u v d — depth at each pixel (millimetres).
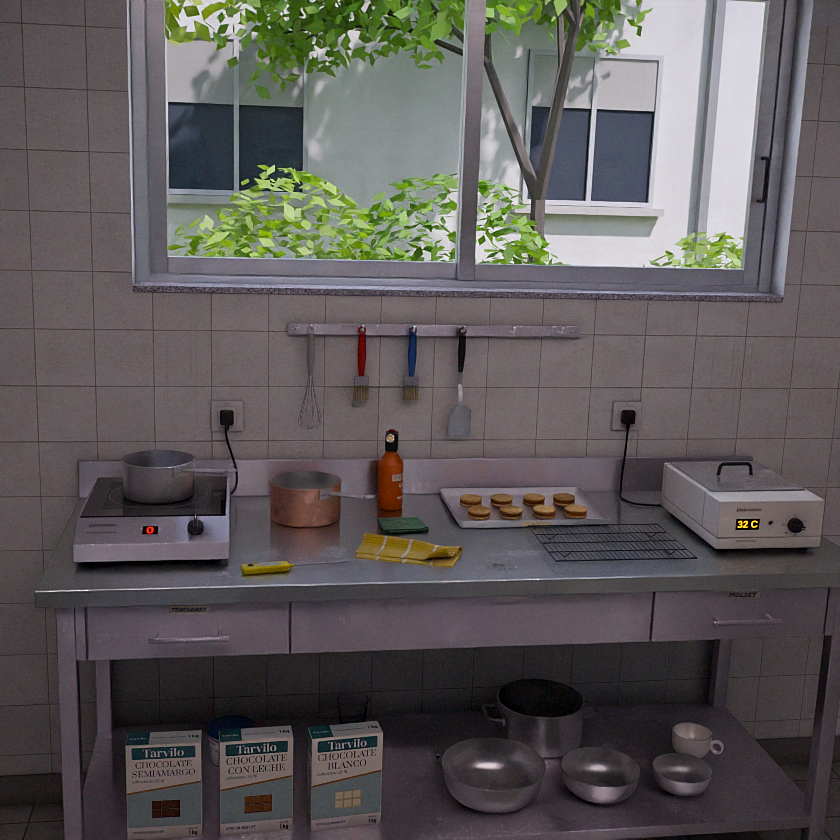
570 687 3202
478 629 2550
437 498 3103
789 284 3192
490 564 2590
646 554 2644
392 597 2464
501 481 3169
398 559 2596
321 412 3066
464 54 3052
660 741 3155
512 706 3242
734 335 3200
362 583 2447
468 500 3007
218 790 2833
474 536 2787
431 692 3297
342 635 2503
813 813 2795
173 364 2977
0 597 3042
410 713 3301
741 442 3275
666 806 2828
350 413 3079
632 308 3137
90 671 3125
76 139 2820
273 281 3055
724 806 2837
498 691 3161
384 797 2827
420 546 2652
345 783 2665
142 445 3011
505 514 2921
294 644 2490
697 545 2774
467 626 2544
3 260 2856
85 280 2897
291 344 3014
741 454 3283
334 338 3028
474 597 2531
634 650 3368
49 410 2954
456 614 2534
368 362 3056
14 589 3043
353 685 3254
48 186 2834
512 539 2773
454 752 2898
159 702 3175
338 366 3046
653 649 3377
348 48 8514
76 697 2440
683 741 3036
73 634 2409
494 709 3340
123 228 2884
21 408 2942
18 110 2785
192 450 3035
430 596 2477
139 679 3152
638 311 3141
